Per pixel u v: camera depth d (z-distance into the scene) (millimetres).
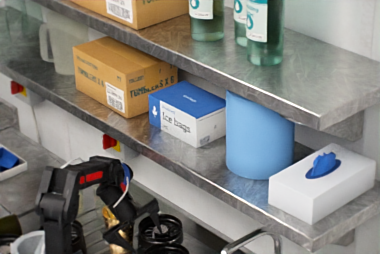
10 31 2819
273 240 2358
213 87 2336
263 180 1998
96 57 2310
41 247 2321
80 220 2695
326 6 1941
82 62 2360
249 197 1938
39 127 3168
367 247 2094
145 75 2258
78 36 2764
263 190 1962
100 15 2144
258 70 1846
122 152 2670
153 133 2204
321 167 1891
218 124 2155
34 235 2367
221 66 1867
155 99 2198
